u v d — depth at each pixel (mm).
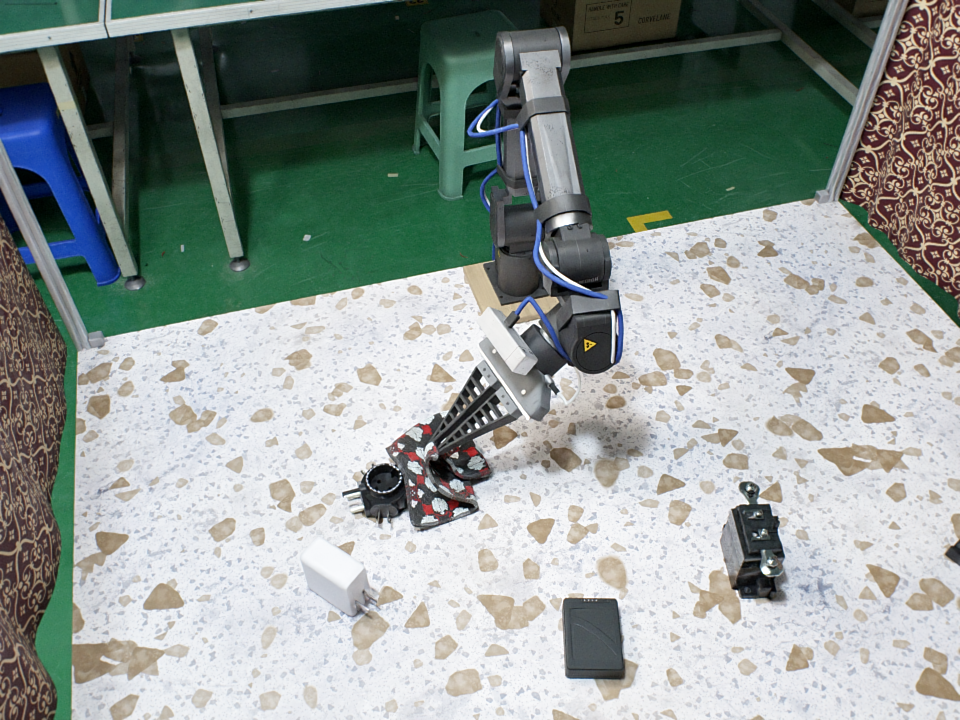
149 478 1149
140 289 2491
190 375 1276
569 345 980
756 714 935
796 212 1547
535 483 1145
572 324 976
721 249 1475
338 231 2673
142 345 1318
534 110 1029
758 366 1289
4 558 922
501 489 1138
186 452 1179
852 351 1311
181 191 2816
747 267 1443
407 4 3752
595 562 1064
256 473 1155
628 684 959
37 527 1008
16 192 1101
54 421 1175
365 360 1297
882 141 1466
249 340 1325
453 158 2688
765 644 991
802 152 2976
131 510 1114
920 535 1089
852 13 3651
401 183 2845
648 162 2930
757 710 938
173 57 3434
